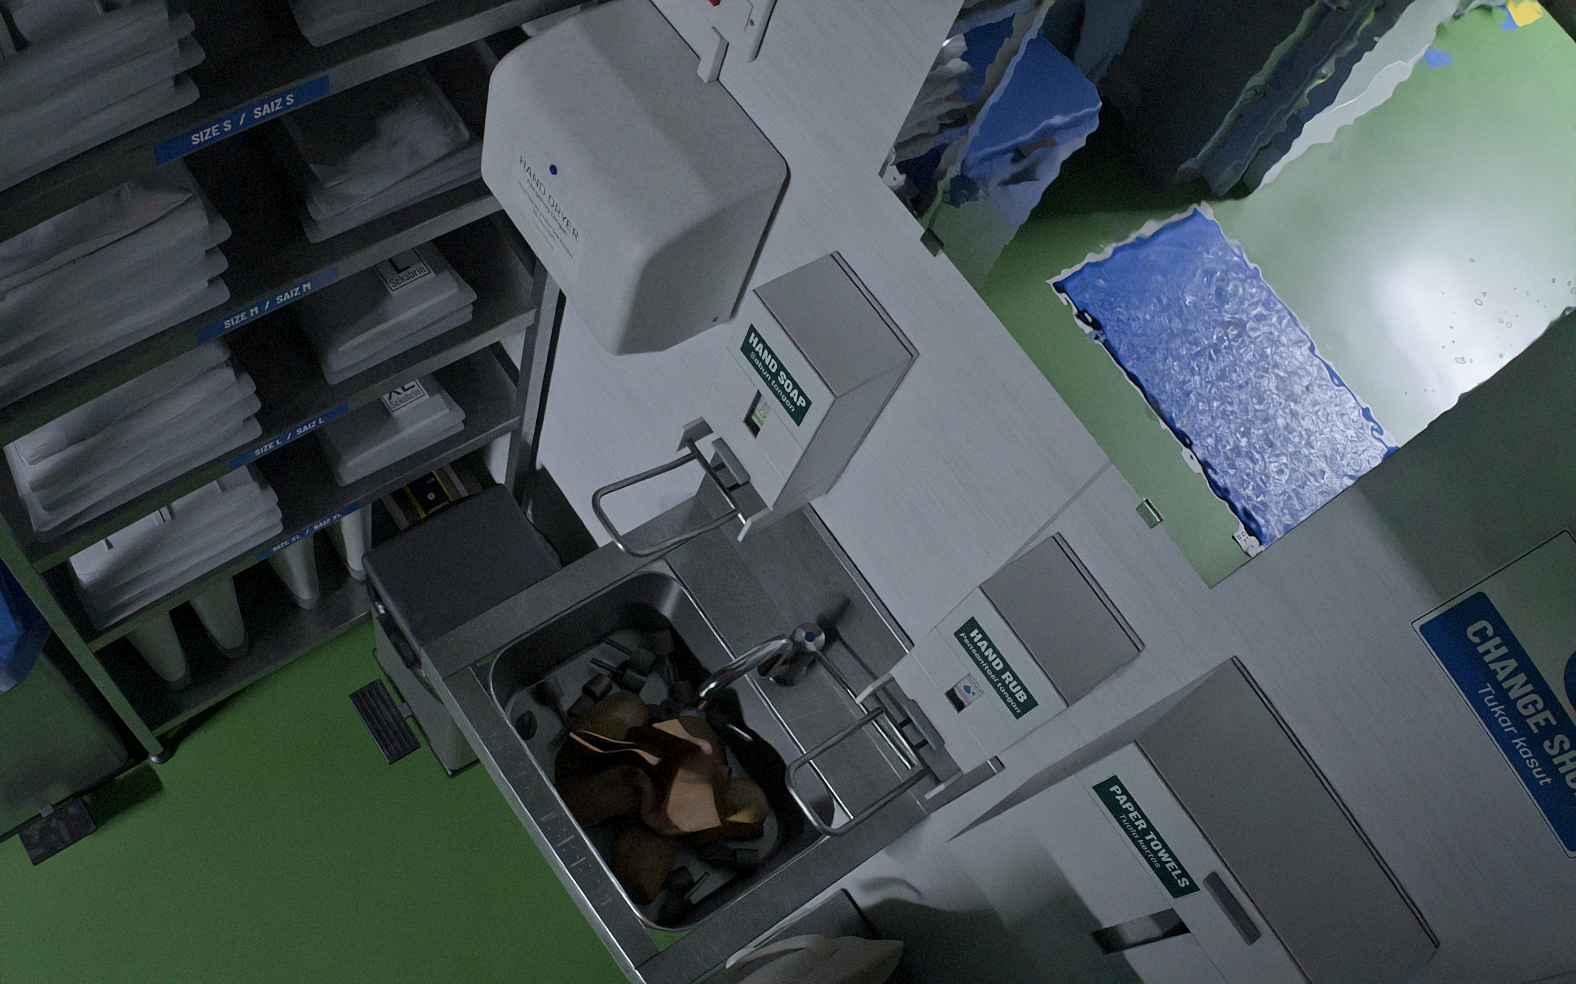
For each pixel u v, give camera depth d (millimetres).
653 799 1430
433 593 1830
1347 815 891
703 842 1458
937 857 1511
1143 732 879
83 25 821
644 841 1418
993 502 1088
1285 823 875
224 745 2091
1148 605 983
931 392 1086
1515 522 671
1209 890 853
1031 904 1105
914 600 1272
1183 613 953
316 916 2013
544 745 1513
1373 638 804
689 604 1500
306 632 2075
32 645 1467
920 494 1174
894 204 1006
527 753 1370
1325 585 820
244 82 973
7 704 1543
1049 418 978
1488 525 688
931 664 1105
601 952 2111
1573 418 610
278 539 1681
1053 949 1111
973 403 1046
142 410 1294
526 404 1810
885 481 1212
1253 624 895
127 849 1969
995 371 1004
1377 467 741
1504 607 699
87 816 1909
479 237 1626
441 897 2083
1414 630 767
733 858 1477
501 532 1895
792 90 1039
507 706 1520
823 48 980
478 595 1846
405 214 1285
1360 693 835
